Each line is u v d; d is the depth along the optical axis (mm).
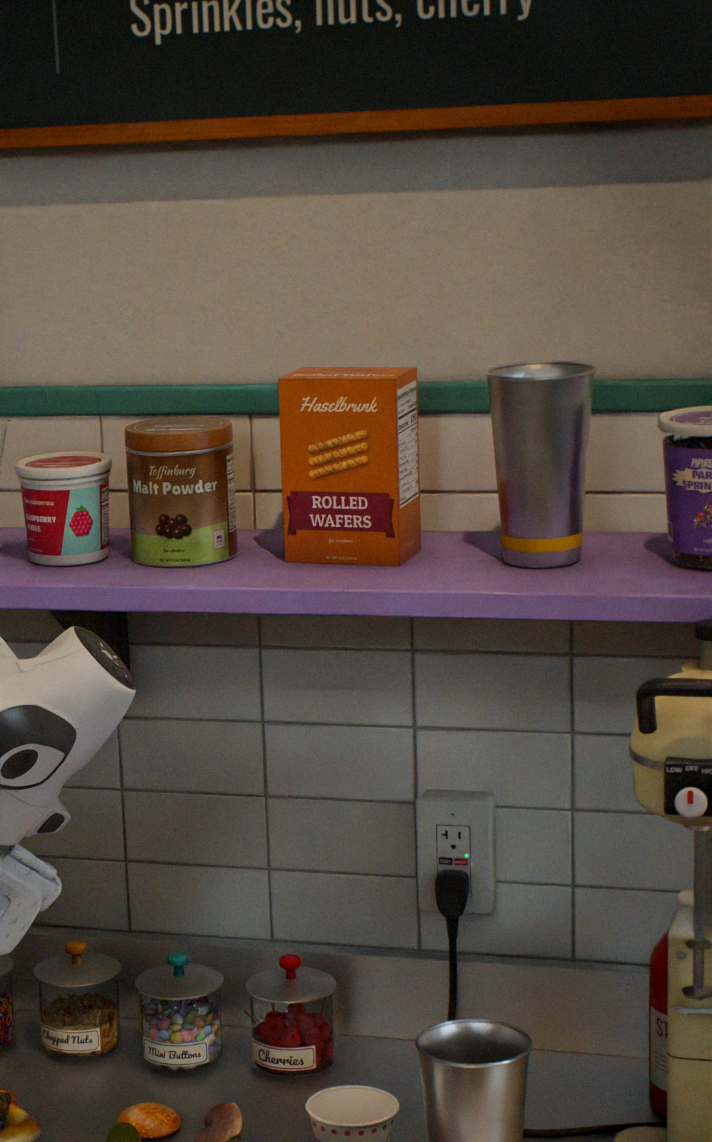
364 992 2542
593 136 2273
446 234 2341
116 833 2622
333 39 2284
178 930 2630
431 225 2344
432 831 2467
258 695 2526
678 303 2289
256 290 2417
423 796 2465
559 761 2441
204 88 2336
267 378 2438
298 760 2531
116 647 2499
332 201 2368
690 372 2303
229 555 2328
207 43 2323
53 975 2525
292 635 2495
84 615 2402
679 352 2301
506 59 2238
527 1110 2366
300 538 2293
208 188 2404
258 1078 2474
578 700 2417
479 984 2497
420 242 2352
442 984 2511
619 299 2306
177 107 2349
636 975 2440
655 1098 2335
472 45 2244
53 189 2456
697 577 2149
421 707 2472
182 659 2542
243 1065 2506
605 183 2281
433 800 2458
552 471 2183
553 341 2336
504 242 2326
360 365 2404
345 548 2278
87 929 2668
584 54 2215
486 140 2305
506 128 2296
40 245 2477
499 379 2175
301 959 2555
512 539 2220
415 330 2377
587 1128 2306
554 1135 2305
